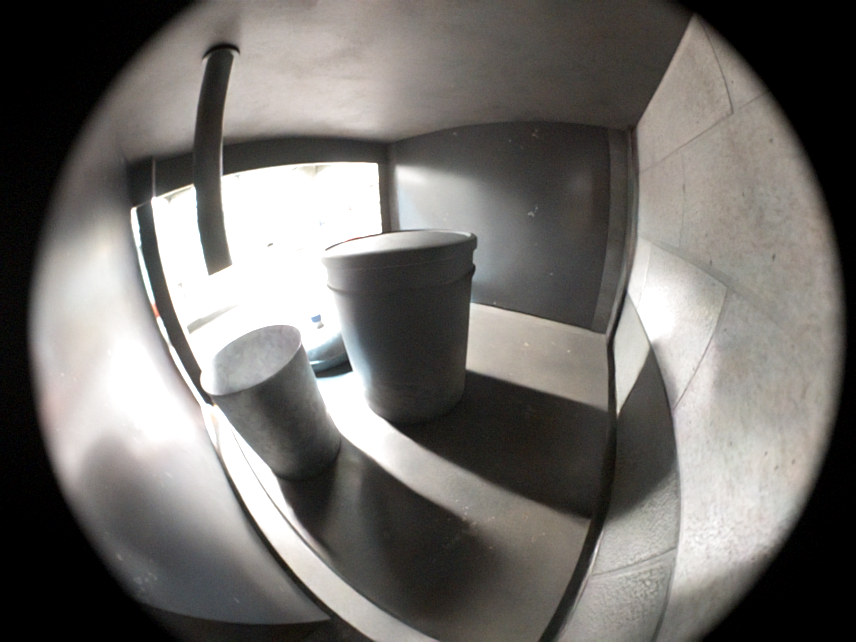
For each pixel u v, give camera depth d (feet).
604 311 2.487
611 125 1.355
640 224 1.599
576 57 0.542
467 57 0.802
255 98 0.740
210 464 0.886
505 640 0.313
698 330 0.586
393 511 1.051
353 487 1.175
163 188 0.804
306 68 0.659
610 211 1.946
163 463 0.365
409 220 3.479
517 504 1.043
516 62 0.788
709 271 0.512
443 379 1.520
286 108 1.092
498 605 0.512
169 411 0.700
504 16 0.349
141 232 0.746
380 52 0.694
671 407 0.693
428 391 1.504
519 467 1.268
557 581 0.561
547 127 1.836
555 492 1.060
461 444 1.476
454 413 1.729
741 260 0.275
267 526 0.811
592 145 1.671
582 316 2.692
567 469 1.183
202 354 3.053
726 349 0.365
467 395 1.891
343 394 1.925
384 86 1.175
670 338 0.881
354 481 1.214
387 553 0.811
